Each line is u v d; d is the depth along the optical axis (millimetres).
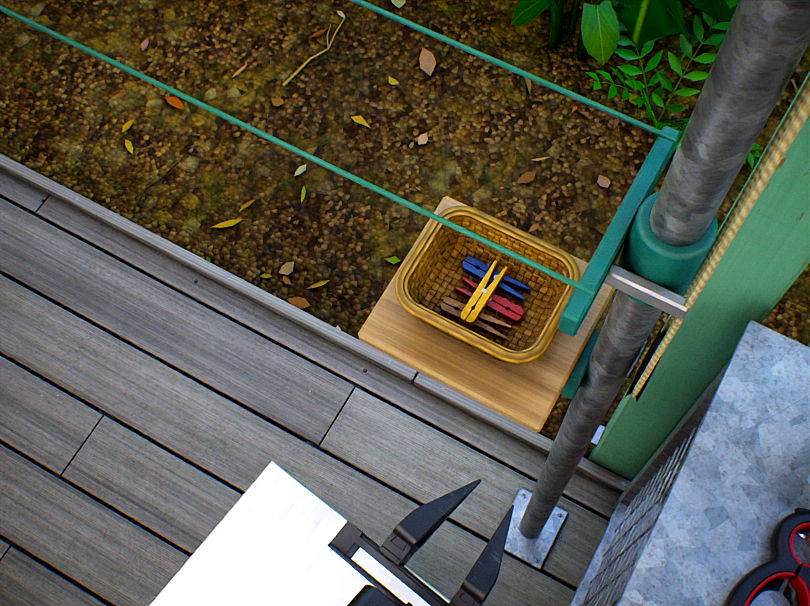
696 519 971
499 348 933
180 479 1881
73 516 1857
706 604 938
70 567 1819
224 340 1994
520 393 978
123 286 2047
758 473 988
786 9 476
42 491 1877
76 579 1810
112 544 1835
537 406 972
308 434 1913
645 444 1635
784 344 1043
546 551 1807
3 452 1909
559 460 1299
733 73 533
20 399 1952
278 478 1090
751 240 987
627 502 1750
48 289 2047
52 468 1895
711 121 575
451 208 995
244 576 1048
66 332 2007
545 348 937
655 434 1573
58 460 1901
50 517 1857
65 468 1898
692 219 672
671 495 981
